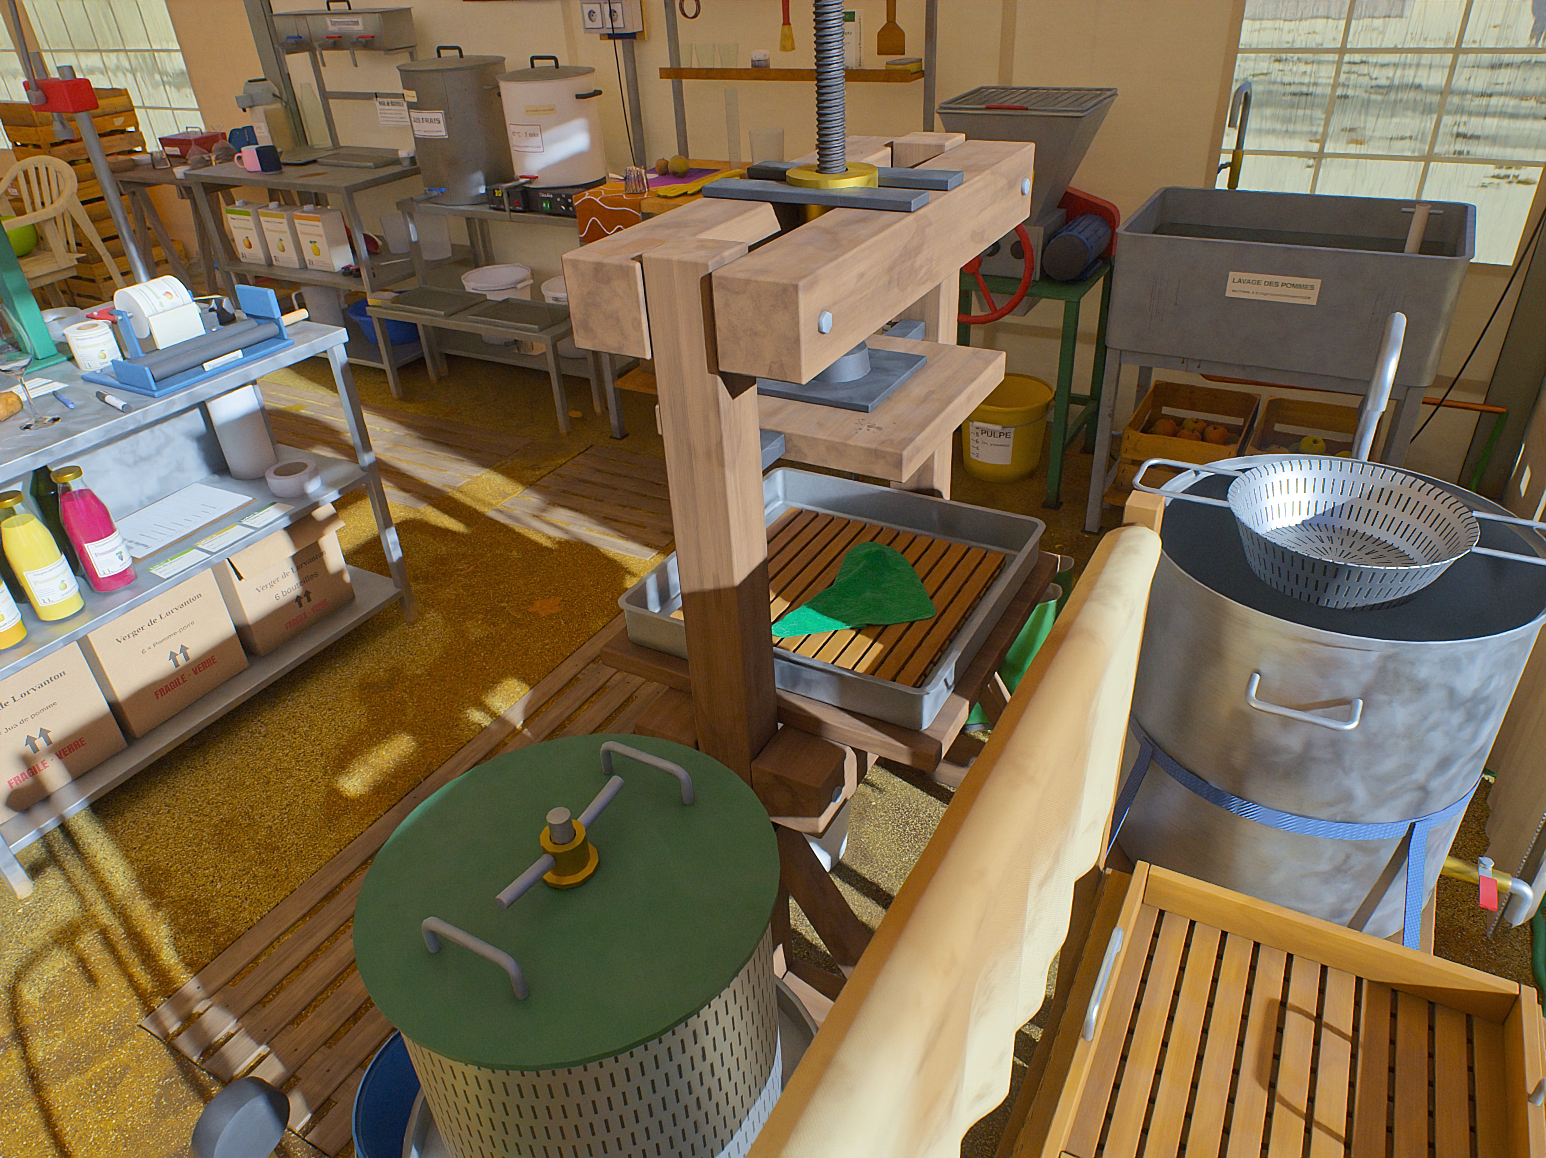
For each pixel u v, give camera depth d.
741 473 1.246
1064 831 0.860
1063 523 3.113
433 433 3.939
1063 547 2.997
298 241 4.335
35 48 5.582
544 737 2.416
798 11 3.465
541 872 0.929
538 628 2.794
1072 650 0.833
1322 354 2.505
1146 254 2.594
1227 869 1.287
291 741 2.451
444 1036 0.840
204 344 2.252
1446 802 1.193
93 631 2.158
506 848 1.002
